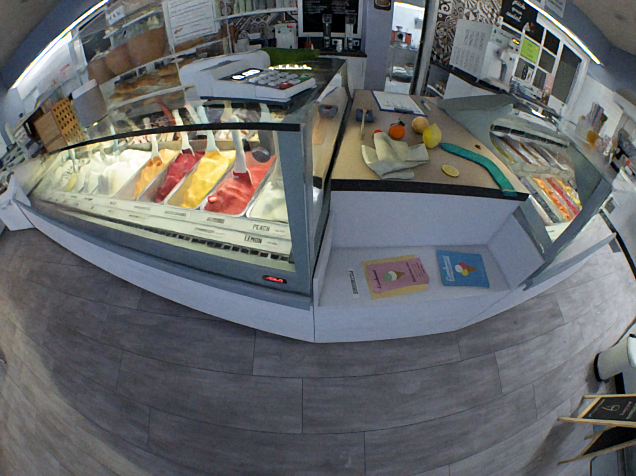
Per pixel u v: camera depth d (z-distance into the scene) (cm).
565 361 88.3
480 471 60.2
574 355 88.3
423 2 510.6
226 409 93.1
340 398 99.0
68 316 111.4
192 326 121.1
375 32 212.5
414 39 412.6
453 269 75.3
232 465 73.5
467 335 115.6
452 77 220.8
